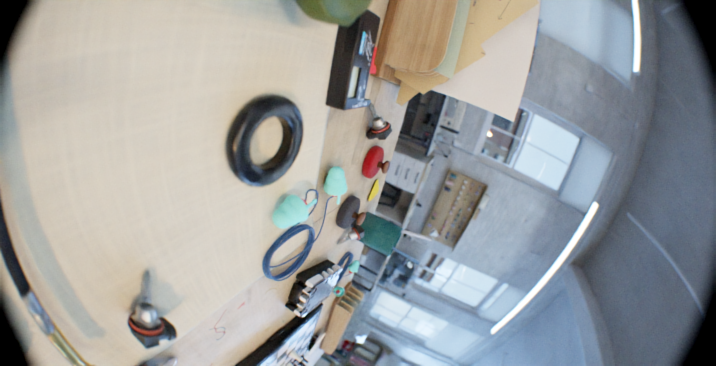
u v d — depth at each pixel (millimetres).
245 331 235
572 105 1814
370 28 178
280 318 323
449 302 3763
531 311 2784
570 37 1504
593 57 1391
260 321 264
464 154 2830
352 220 390
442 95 2312
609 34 1042
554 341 1863
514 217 2675
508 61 297
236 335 217
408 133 2921
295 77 162
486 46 301
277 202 210
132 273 84
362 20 162
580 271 2073
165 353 111
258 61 125
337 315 642
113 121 57
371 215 506
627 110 1246
